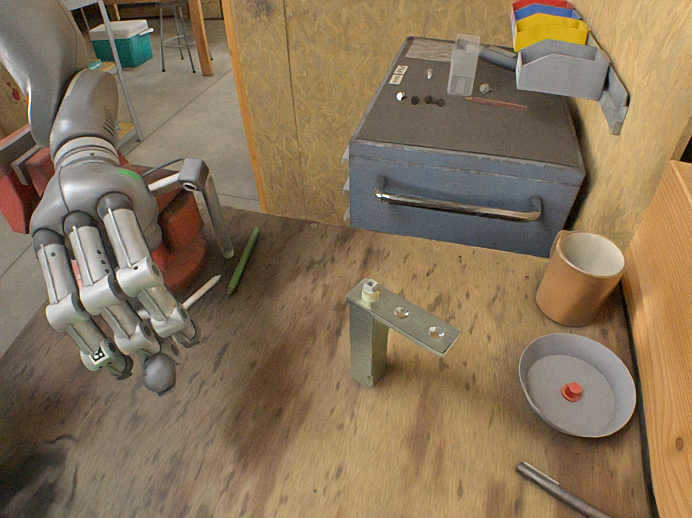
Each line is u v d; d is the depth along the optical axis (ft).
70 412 1.489
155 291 1.022
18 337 1.720
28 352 1.668
